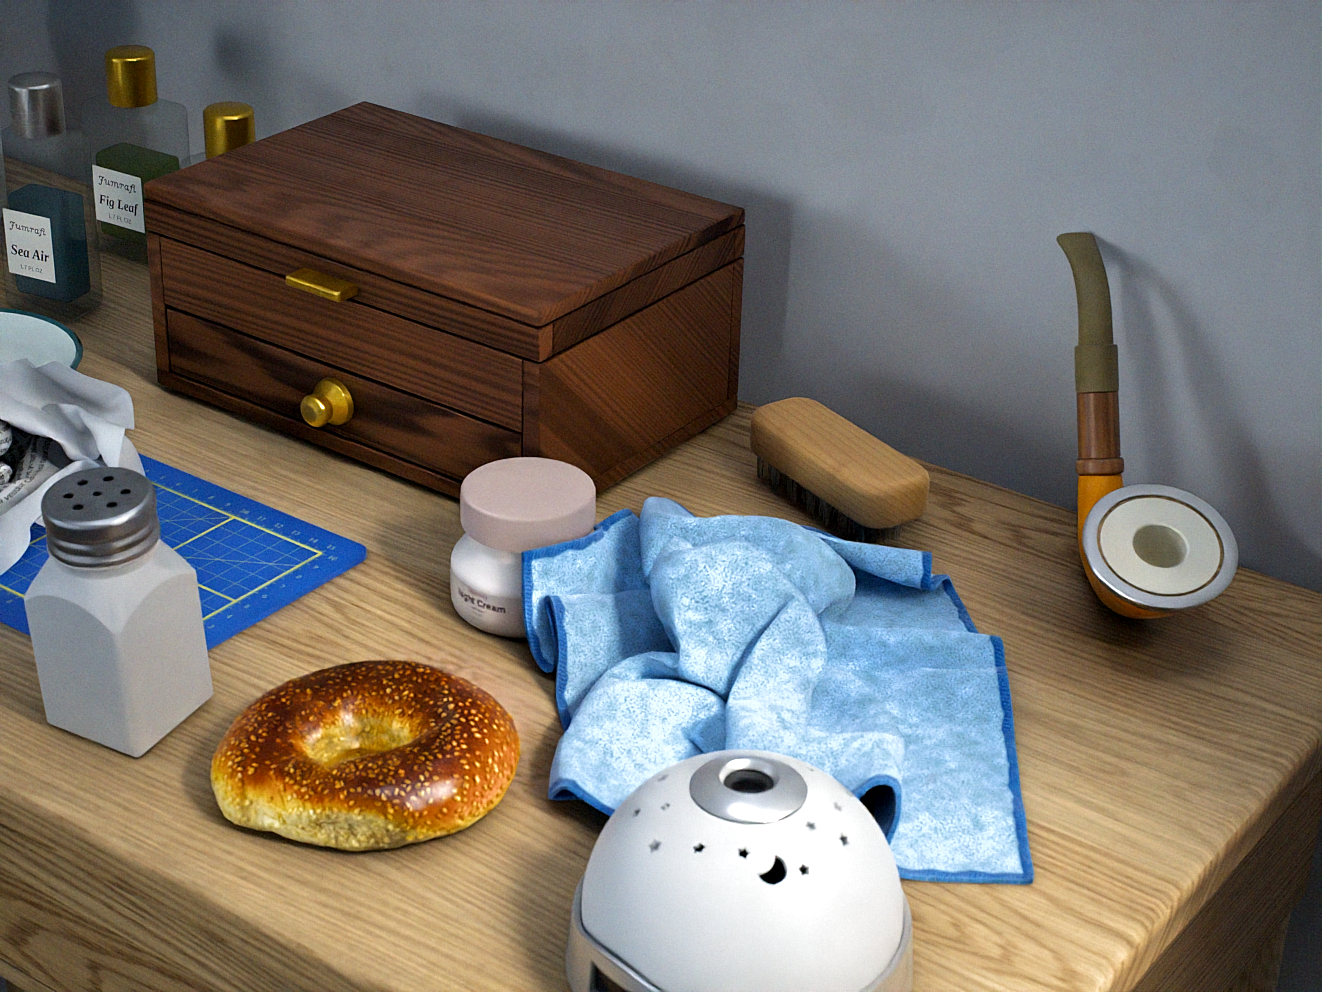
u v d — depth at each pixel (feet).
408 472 3.486
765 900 2.379
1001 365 3.568
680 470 3.570
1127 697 3.054
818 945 2.389
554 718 2.978
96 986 3.043
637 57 3.757
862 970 2.428
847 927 2.407
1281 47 3.127
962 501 3.507
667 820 2.441
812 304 3.733
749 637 2.967
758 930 2.374
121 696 2.825
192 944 2.876
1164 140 3.275
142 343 3.914
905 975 2.501
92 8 4.468
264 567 3.267
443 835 2.734
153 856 2.710
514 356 3.277
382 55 4.077
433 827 2.709
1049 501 3.606
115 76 4.061
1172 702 3.046
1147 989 2.922
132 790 2.819
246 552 3.302
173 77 4.406
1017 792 2.851
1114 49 3.270
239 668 3.059
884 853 2.488
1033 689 3.065
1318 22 3.085
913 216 3.563
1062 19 3.299
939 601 3.240
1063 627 3.202
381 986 2.530
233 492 3.453
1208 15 3.171
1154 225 3.332
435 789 2.707
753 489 3.523
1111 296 3.414
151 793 2.815
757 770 2.488
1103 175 3.351
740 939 2.374
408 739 2.804
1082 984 2.554
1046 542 3.406
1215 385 3.368
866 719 2.910
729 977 2.379
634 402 3.476
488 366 3.310
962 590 3.281
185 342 3.676
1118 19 3.250
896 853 2.735
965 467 3.675
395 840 2.705
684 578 2.948
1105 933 2.632
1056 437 3.557
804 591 3.047
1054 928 2.637
